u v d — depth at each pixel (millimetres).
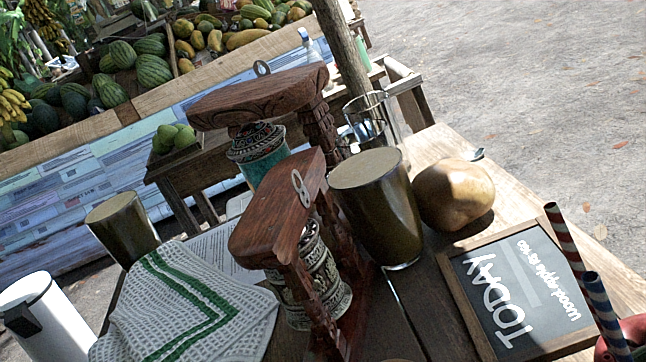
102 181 3336
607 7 3719
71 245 3402
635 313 421
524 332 441
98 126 3246
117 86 3242
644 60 2816
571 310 441
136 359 592
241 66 3246
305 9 3520
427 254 595
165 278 731
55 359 2326
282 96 637
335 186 553
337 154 726
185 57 3421
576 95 2784
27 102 3215
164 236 3343
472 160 734
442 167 598
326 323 458
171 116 3266
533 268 500
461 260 552
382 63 2254
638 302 429
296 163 522
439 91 3608
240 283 686
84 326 2448
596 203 1990
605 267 475
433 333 490
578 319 430
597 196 2022
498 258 532
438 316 506
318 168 522
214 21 3781
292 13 3399
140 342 608
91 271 3332
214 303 647
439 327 494
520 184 639
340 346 473
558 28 3744
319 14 1665
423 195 590
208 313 638
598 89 2745
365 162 574
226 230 850
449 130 843
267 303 611
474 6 5177
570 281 468
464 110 3182
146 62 3238
